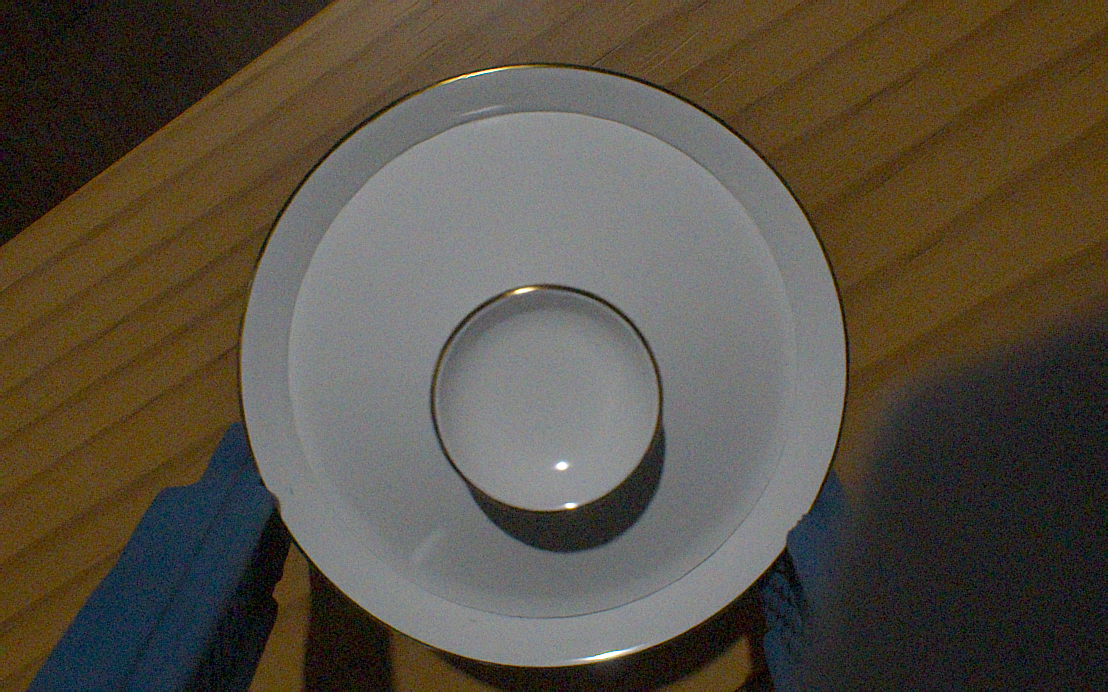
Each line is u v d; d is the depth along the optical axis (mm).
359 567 157
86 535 221
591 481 131
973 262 217
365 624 223
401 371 147
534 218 146
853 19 212
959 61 213
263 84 212
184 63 946
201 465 220
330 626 223
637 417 131
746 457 155
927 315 218
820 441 154
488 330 131
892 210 216
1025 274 217
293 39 212
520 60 212
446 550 155
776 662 154
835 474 166
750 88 213
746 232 154
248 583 147
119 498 220
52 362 217
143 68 946
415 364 146
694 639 224
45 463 219
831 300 151
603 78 148
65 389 218
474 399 133
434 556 156
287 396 158
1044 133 215
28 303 216
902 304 218
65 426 219
